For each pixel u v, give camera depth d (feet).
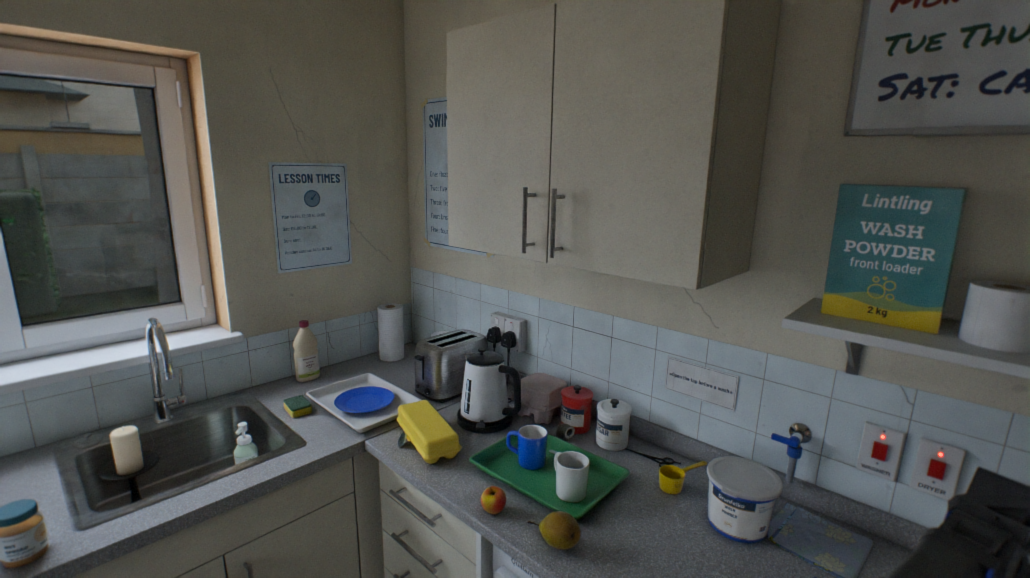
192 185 5.615
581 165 3.843
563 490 3.986
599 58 3.593
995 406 3.144
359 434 4.983
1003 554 1.737
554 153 4.003
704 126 3.155
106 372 4.930
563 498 4.003
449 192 4.971
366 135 6.548
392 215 7.045
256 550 4.394
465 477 4.319
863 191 3.080
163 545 3.830
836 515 3.843
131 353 5.050
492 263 6.182
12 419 4.468
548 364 5.782
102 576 3.563
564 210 4.021
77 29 4.351
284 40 5.617
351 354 6.937
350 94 6.293
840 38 3.415
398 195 7.060
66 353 5.011
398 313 6.793
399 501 4.838
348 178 6.469
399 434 4.998
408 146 7.002
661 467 4.248
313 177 6.115
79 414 4.825
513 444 4.819
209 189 5.483
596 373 5.321
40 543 3.301
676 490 4.116
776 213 3.872
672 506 3.984
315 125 6.040
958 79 3.000
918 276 2.956
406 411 4.957
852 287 3.199
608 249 3.791
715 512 3.686
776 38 3.660
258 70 5.477
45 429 4.653
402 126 6.917
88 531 3.571
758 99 3.597
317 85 5.974
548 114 3.985
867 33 3.272
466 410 5.109
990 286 2.723
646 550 3.512
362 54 6.316
